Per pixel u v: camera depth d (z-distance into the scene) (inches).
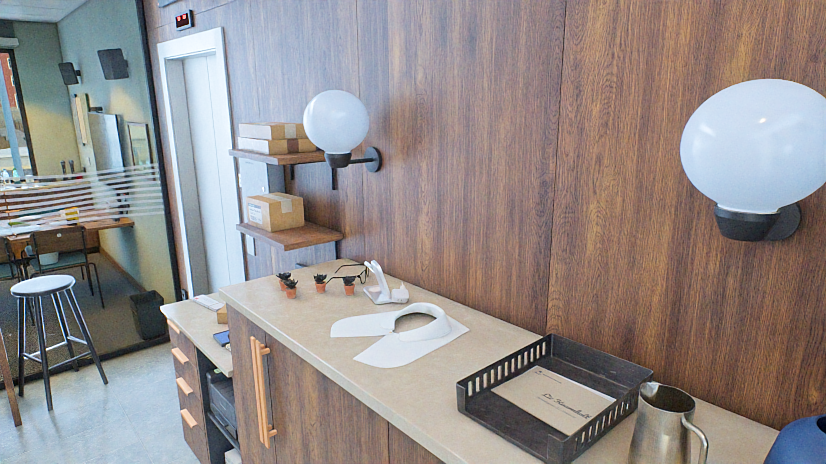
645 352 46.88
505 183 55.70
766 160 28.87
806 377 37.71
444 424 40.64
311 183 87.21
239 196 111.62
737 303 40.35
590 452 37.33
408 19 62.60
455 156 60.65
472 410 42.15
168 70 132.93
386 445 45.71
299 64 83.45
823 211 35.25
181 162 139.23
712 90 39.08
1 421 121.78
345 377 47.62
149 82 144.03
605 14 44.25
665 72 41.40
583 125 47.60
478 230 59.93
